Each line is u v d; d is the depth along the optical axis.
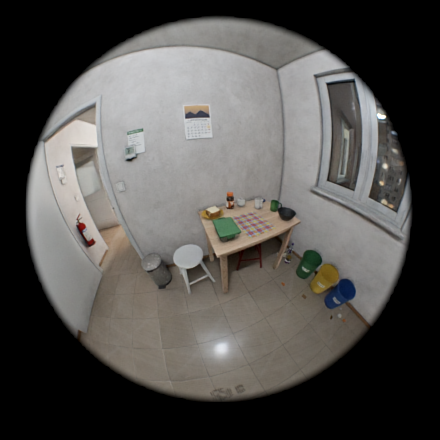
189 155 0.913
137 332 0.525
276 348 0.424
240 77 0.671
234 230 0.731
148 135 0.714
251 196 1.327
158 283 1.038
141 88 0.483
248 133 0.989
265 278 1.125
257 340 0.536
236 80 0.683
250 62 0.577
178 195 1.030
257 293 0.975
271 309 0.785
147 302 0.860
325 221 0.881
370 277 0.322
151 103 0.592
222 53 0.472
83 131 0.838
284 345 0.427
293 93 0.707
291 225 0.822
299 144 0.968
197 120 0.796
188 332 0.638
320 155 0.803
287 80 0.656
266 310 0.787
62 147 0.481
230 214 1.057
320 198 0.906
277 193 1.468
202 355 0.443
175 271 1.287
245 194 1.285
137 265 1.317
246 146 1.045
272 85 0.774
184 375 0.246
